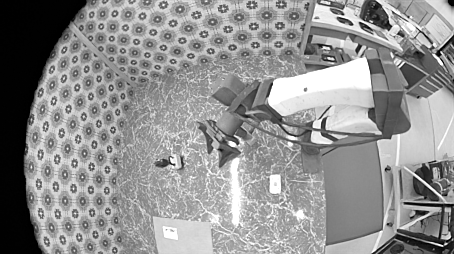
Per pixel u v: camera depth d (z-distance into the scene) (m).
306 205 0.514
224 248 0.490
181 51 0.505
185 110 0.578
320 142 0.381
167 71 0.611
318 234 0.496
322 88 0.191
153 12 0.233
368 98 0.160
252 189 0.524
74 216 0.204
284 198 0.519
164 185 0.527
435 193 0.694
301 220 0.506
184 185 0.527
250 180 0.529
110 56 0.310
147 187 0.525
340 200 1.367
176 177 0.532
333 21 0.742
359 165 1.421
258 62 0.615
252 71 0.605
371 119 0.202
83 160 0.304
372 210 1.341
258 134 0.556
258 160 0.540
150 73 0.576
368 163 1.423
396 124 0.167
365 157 1.434
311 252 0.485
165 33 0.367
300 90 0.216
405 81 1.327
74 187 0.236
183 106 0.581
